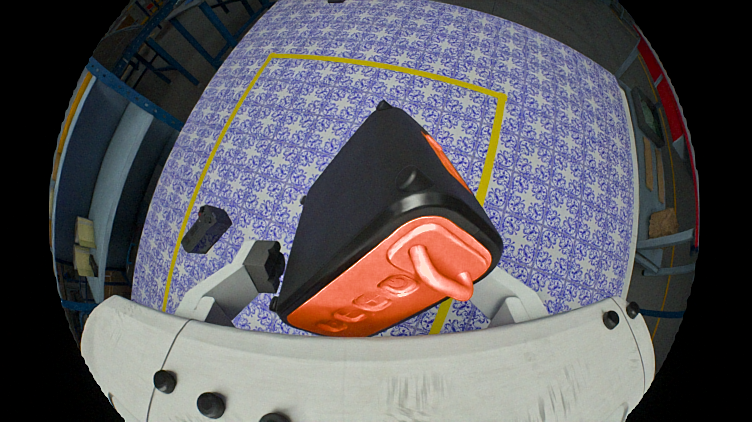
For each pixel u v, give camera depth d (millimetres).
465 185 68
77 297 1695
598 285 341
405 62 492
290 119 501
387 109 97
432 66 481
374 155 68
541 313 58
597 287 341
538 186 400
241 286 78
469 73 466
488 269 60
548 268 369
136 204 869
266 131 505
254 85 546
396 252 50
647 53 388
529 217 392
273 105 518
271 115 513
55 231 270
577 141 402
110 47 859
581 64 435
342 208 67
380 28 529
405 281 63
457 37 492
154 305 468
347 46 527
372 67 501
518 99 439
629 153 373
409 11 533
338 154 112
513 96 441
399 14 534
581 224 372
